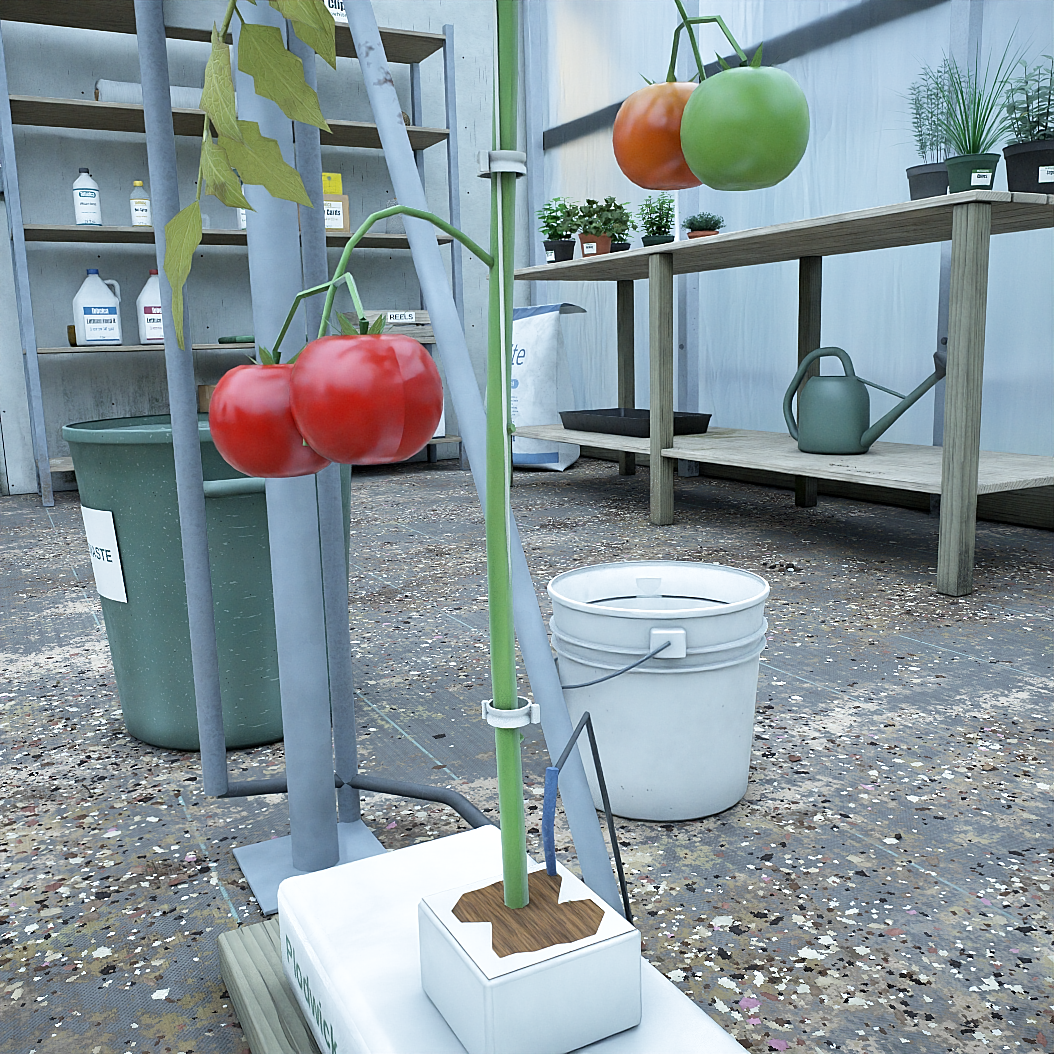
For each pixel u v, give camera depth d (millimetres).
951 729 1353
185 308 968
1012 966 843
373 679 1627
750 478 3717
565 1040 561
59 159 3900
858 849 1043
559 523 3008
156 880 1021
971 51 2684
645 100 576
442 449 4815
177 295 583
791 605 2006
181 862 1056
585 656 1102
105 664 1747
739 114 497
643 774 1098
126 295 4078
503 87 520
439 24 4518
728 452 2745
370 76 825
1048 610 1918
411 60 4368
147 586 1288
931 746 1299
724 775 1116
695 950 878
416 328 4259
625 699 1083
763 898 956
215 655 1029
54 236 3716
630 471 4059
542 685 768
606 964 567
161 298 962
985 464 2340
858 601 2022
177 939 916
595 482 3882
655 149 577
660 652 1042
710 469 3920
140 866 1050
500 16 513
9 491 3981
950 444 2001
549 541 2735
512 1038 544
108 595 1331
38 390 3575
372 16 835
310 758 997
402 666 1689
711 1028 586
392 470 4458
